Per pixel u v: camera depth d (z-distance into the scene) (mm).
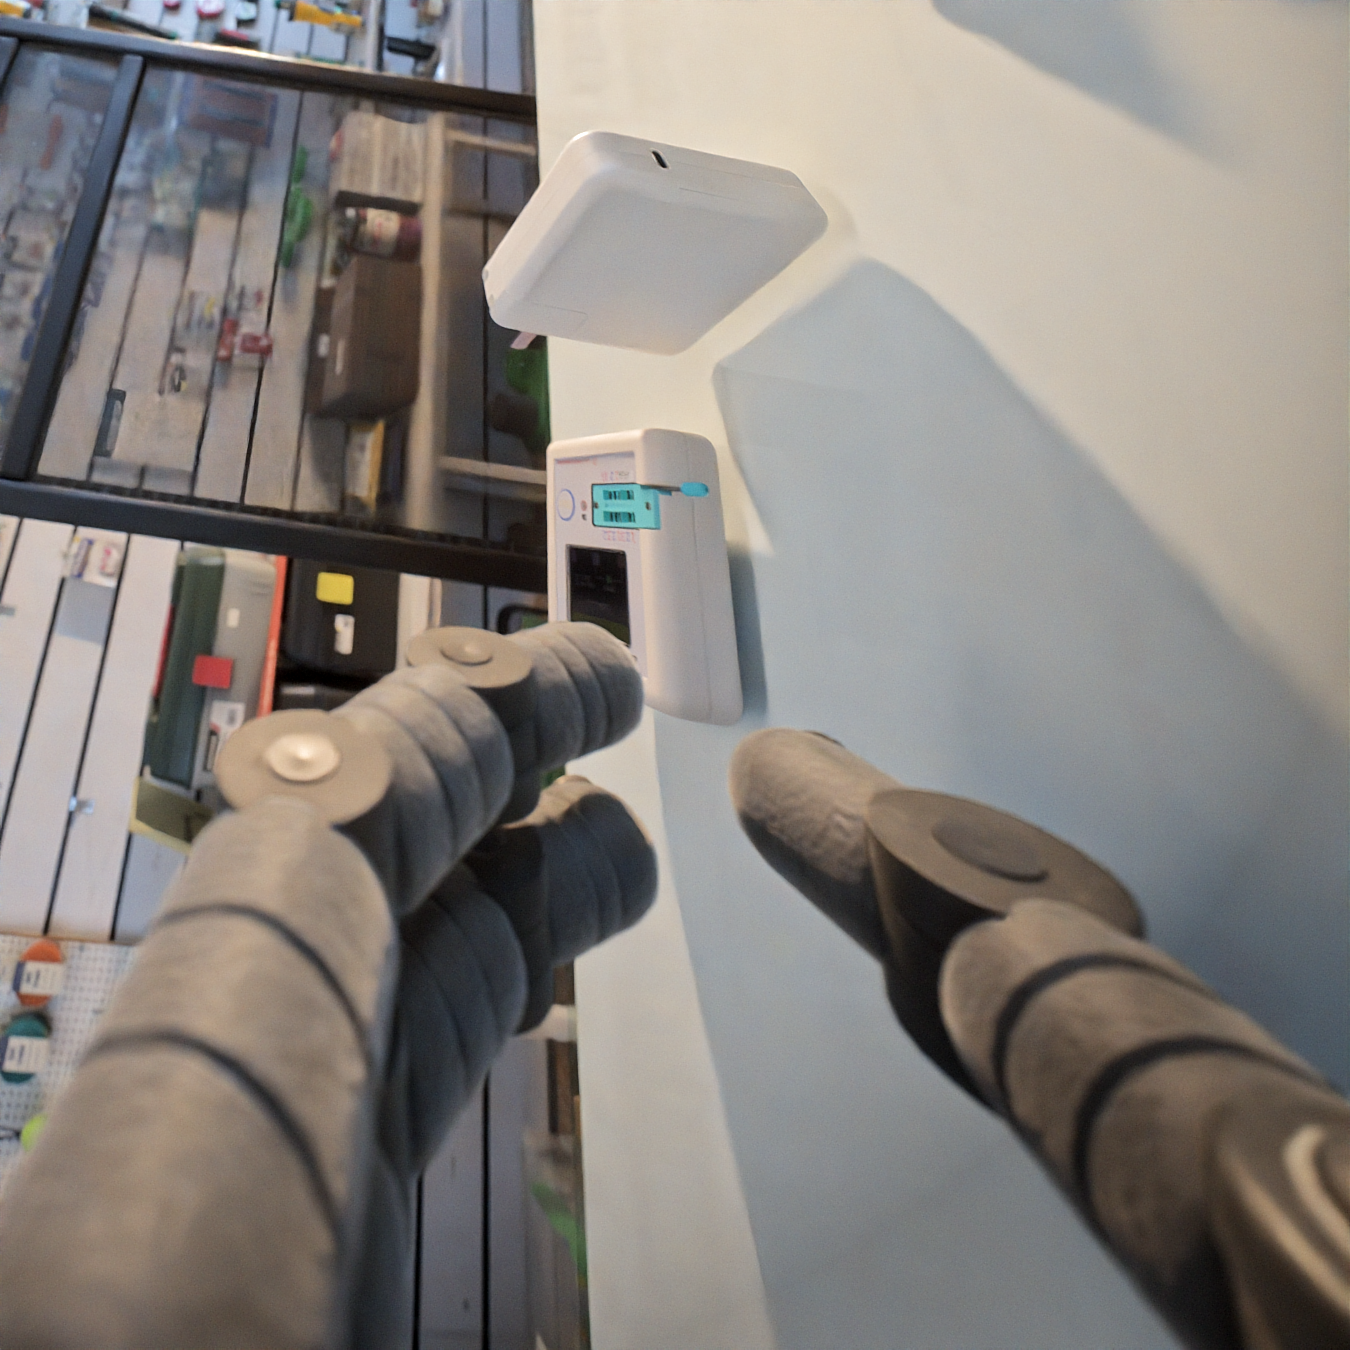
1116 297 141
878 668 172
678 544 211
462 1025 86
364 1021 59
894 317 185
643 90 322
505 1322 993
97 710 1218
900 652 168
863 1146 156
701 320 234
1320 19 121
